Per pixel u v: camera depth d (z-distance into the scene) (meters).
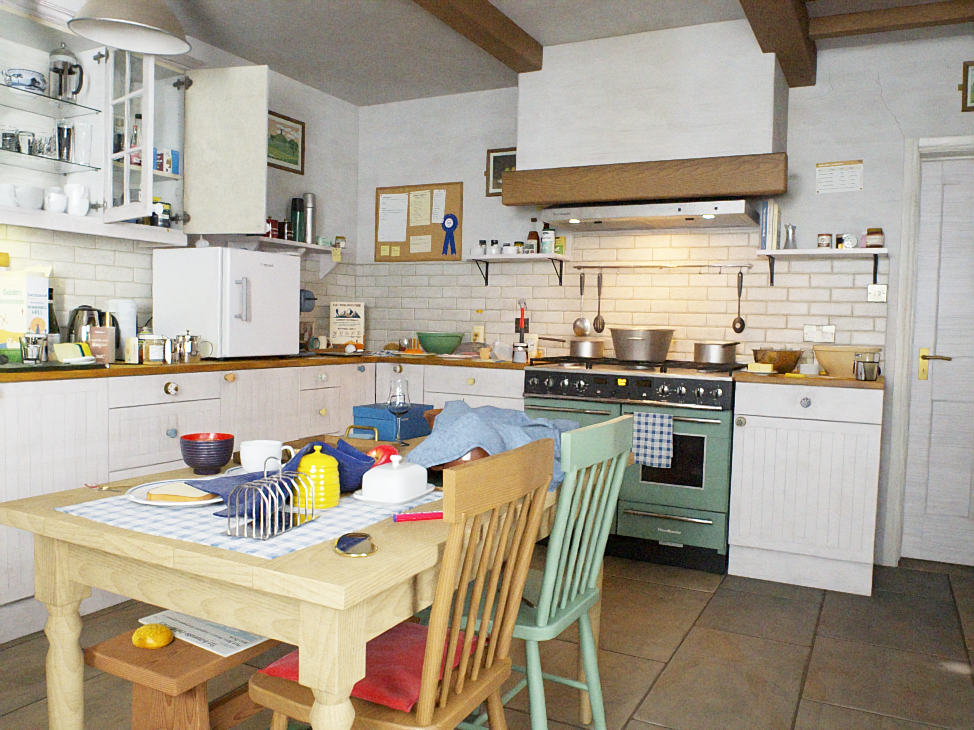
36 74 2.827
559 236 4.324
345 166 4.903
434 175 4.756
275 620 1.163
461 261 4.681
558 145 3.795
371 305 4.995
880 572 3.571
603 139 3.689
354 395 4.130
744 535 3.419
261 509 1.303
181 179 3.418
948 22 3.143
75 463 2.702
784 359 3.483
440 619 1.217
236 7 3.405
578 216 3.833
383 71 4.266
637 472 3.596
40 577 1.393
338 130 4.824
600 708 1.971
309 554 1.144
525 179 3.857
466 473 1.189
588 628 1.965
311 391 3.818
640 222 3.921
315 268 4.684
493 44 3.476
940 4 3.117
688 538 3.498
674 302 4.104
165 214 3.369
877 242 3.474
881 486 3.687
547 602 1.679
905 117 3.578
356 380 4.140
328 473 1.416
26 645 2.537
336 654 1.083
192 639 1.555
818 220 3.771
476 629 1.731
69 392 2.670
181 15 3.503
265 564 1.090
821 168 3.752
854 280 3.704
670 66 3.529
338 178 4.847
